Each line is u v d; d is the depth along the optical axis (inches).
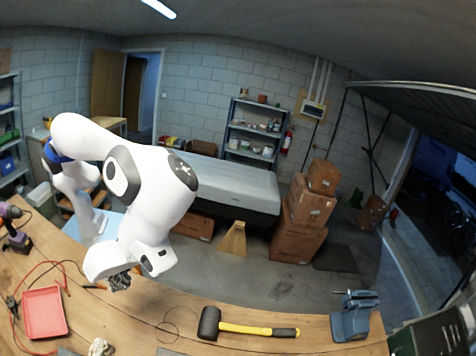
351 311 17.27
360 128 111.93
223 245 70.37
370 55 58.65
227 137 130.63
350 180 129.46
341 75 99.77
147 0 44.55
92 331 11.91
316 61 98.59
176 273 58.15
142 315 16.36
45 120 61.41
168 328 15.89
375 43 45.18
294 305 53.29
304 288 60.25
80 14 45.55
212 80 115.96
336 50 73.22
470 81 17.10
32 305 9.46
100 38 87.13
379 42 42.63
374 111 104.35
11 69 32.48
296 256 68.85
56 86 69.76
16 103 44.55
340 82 102.00
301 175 71.02
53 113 74.72
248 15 61.81
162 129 136.05
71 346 8.77
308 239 64.34
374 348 13.15
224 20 72.60
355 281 63.47
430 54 26.39
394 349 12.65
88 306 14.40
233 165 72.17
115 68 108.07
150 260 10.65
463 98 14.06
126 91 168.25
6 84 33.14
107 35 91.93
